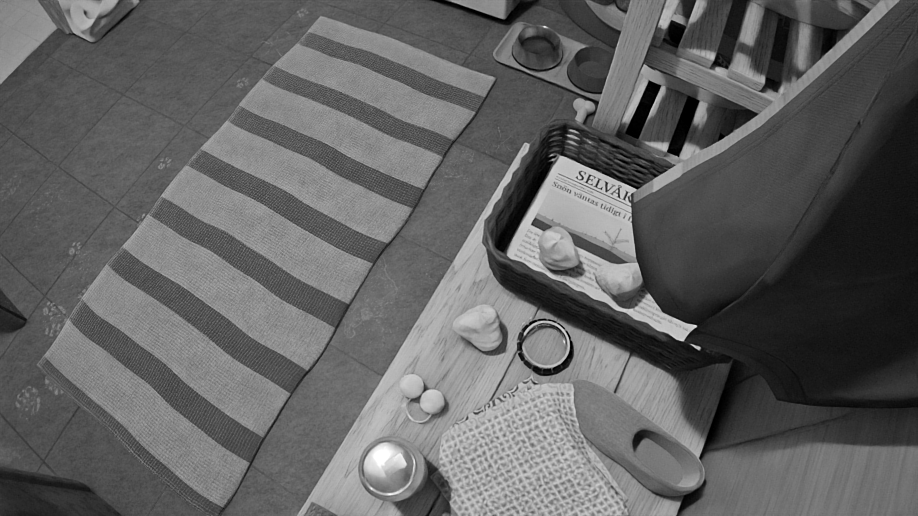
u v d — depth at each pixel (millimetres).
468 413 631
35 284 1231
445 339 674
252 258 1241
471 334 638
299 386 1105
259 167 1361
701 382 634
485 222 638
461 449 597
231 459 1027
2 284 1233
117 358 1132
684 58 574
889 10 189
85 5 1551
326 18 1614
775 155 260
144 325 1169
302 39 1574
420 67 1497
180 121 1456
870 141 162
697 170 330
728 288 312
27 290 1223
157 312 1184
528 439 593
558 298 633
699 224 321
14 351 1146
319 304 1179
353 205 1297
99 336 1156
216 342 1148
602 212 711
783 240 257
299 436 1056
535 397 613
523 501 568
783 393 384
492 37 1560
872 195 179
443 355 665
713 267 313
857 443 326
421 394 643
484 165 1346
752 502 438
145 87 1530
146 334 1159
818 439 384
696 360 572
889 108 147
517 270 611
